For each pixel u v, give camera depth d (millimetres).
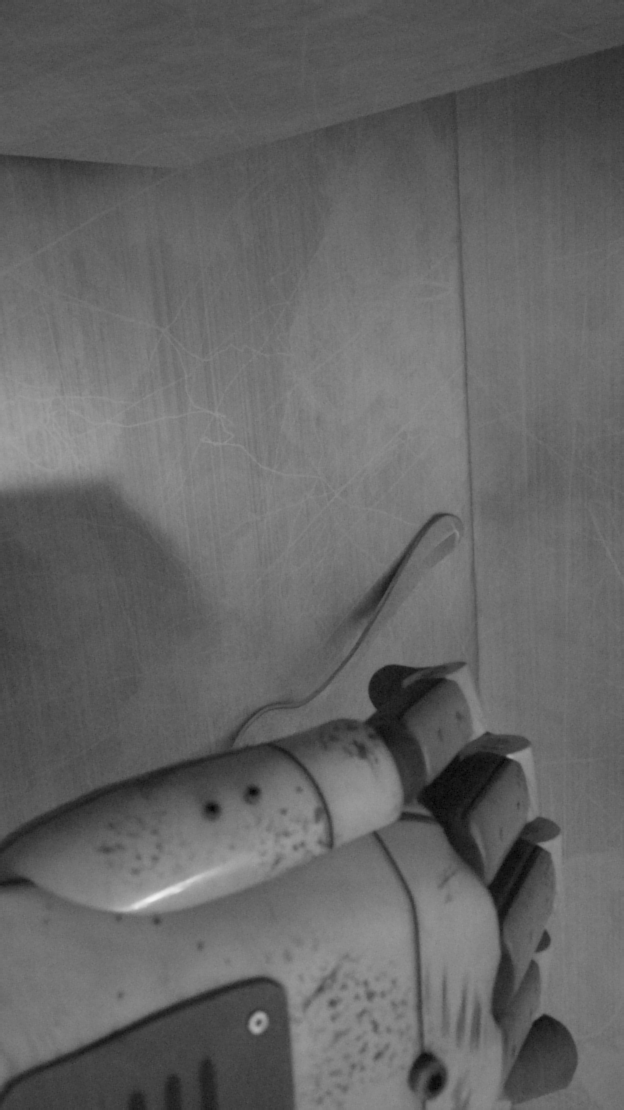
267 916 131
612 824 456
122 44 166
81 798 136
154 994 120
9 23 150
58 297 289
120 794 135
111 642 317
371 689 216
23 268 279
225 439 345
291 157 355
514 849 190
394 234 405
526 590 459
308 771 141
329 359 383
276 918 131
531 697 472
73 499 300
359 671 419
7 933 117
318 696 383
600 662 440
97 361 301
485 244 432
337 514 396
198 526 340
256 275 348
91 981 117
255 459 358
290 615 381
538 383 429
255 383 354
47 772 304
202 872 130
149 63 178
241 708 366
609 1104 497
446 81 211
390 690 202
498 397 446
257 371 354
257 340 352
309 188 364
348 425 396
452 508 459
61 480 296
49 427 291
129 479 316
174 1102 118
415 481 435
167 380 323
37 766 301
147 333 315
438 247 429
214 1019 122
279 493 369
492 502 461
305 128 249
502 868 181
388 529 423
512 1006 176
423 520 443
